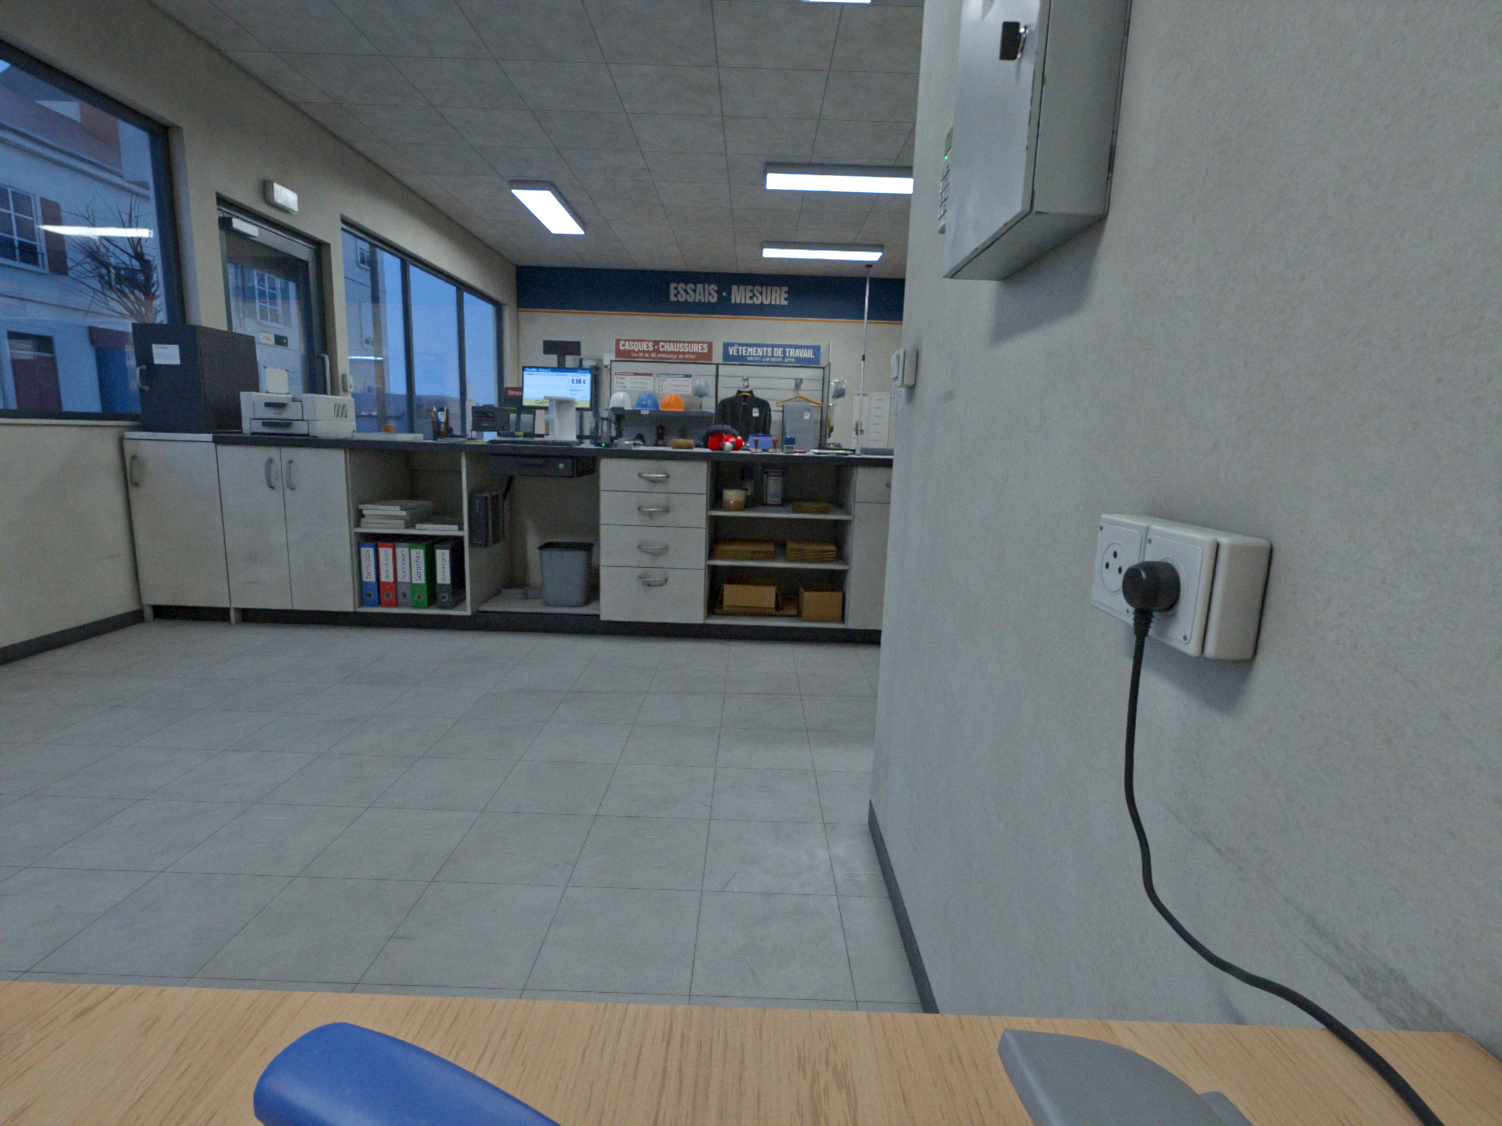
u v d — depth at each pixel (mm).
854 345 8802
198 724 2350
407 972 1316
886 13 3308
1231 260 512
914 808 1392
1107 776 661
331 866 1622
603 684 2850
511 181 5701
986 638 1008
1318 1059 306
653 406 6450
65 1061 285
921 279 1488
